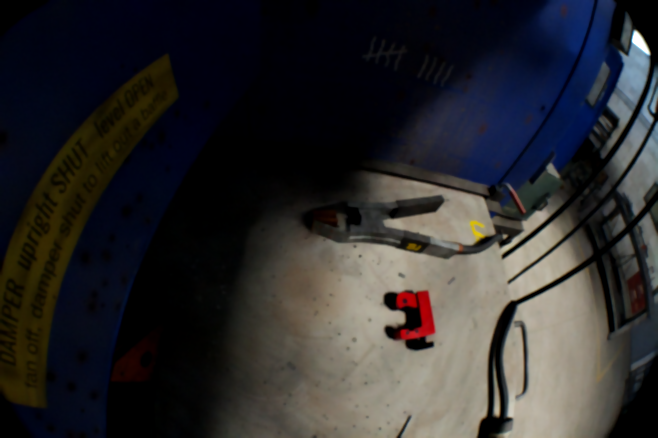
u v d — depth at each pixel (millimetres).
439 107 283
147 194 114
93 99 56
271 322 230
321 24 216
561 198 2015
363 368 208
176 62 106
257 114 337
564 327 979
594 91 134
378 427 166
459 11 163
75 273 58
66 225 53
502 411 142
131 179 97
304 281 262
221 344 207
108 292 81
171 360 184
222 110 194
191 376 178
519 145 292
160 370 173
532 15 117
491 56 196
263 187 337
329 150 384
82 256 63
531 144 278
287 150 373
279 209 317
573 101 176
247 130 365
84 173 62
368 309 248
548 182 539
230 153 375
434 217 338
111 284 84
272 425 161
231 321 224
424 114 299
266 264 269
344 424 168
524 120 252
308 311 242
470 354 215
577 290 1183
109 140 74
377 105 302
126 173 92
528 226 1588
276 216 310
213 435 142
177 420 142
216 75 163
